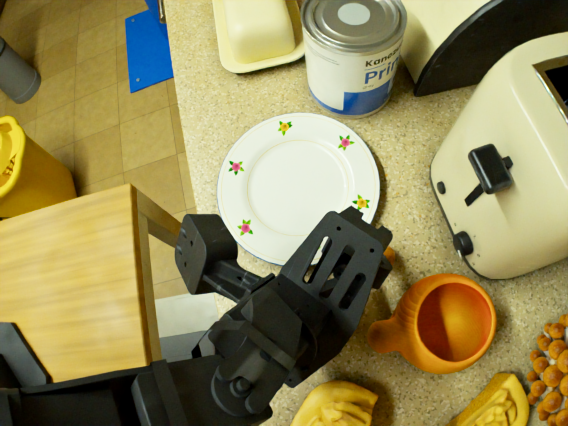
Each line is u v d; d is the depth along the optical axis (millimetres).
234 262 252
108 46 1759
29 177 1158
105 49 1755
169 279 1351
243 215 403
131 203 407
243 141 428
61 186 1373
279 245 388
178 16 527
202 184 435
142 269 402
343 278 237
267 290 211
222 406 150
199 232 250
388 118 433
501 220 271
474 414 302
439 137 418
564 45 226
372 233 224
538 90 217
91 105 1649
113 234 398
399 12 342
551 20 325
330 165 416
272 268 397
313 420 318
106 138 1577
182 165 1485
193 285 257
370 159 403
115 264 387
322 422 311
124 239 394
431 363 291
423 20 379
